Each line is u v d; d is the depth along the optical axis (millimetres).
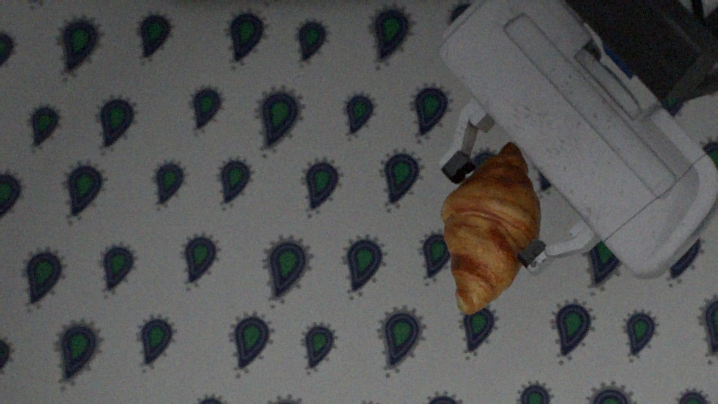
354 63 730
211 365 703
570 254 485
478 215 488
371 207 717
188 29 732
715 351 707
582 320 709
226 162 720
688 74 325
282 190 718
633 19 325
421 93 727
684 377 705
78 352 704
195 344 705
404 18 734
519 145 469
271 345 705
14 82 726
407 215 717
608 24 332
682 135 427
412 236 715
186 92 726
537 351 706
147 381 702
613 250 456
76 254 712
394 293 710
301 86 727
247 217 716
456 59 475
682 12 331
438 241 715
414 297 710
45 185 717
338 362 704
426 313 709
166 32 731
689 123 726
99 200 716
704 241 716
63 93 725
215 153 721
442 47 478
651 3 319
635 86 729
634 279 713
